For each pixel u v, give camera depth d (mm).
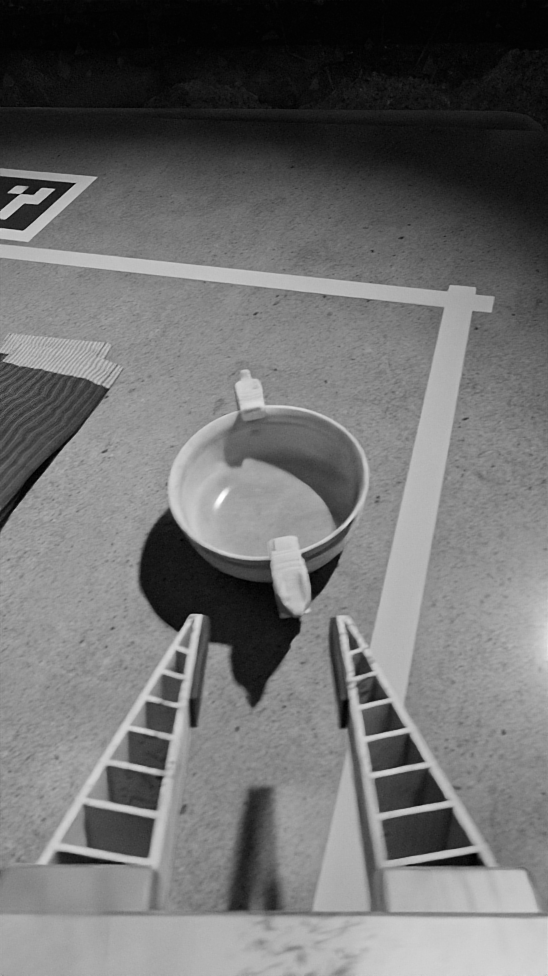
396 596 247
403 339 345
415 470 286
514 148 473
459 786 203
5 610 259
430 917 86
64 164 526
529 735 211
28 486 301
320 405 319
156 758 140
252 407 267
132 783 131
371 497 279
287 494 276
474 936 84
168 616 251
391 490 281
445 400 312
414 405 313
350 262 397
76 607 257
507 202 426
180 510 246
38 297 403
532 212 415
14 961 80
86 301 396
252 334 360
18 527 286
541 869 187
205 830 201
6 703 234
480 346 336
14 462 293
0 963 80
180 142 533
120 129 562
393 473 287
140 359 354
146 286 400
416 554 258
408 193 445
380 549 262
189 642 176
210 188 476
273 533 264
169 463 303
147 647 243
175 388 336
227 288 391
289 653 236
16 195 497
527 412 303
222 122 552
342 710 152
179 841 200
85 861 113
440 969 80
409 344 342
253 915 86
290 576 215
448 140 491
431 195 440
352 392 322
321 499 272
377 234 415
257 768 212
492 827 195
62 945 82
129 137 549
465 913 87
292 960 81
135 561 269
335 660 165
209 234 434
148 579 262
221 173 490
